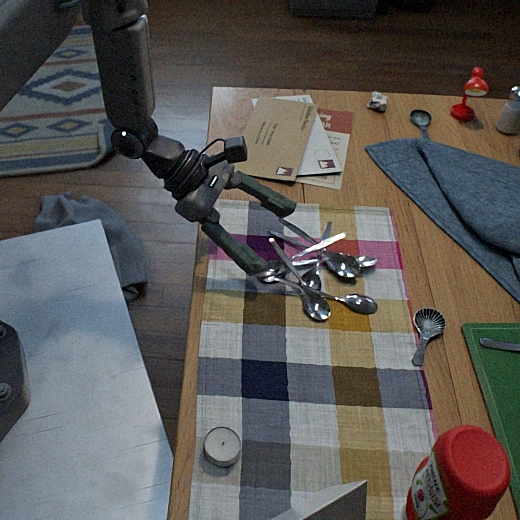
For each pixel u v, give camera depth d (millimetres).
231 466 599
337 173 928
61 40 580
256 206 883
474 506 424
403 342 695
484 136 980
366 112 1047
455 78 2449
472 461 437
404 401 639
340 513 489
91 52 2741
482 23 2808
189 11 3022
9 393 735
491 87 2388
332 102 1074
